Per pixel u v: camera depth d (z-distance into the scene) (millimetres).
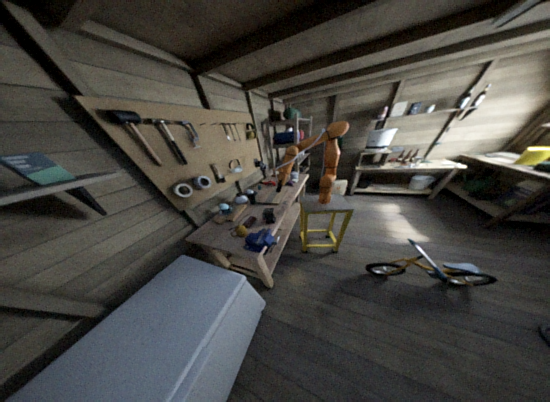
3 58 410
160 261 926
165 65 774
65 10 411
